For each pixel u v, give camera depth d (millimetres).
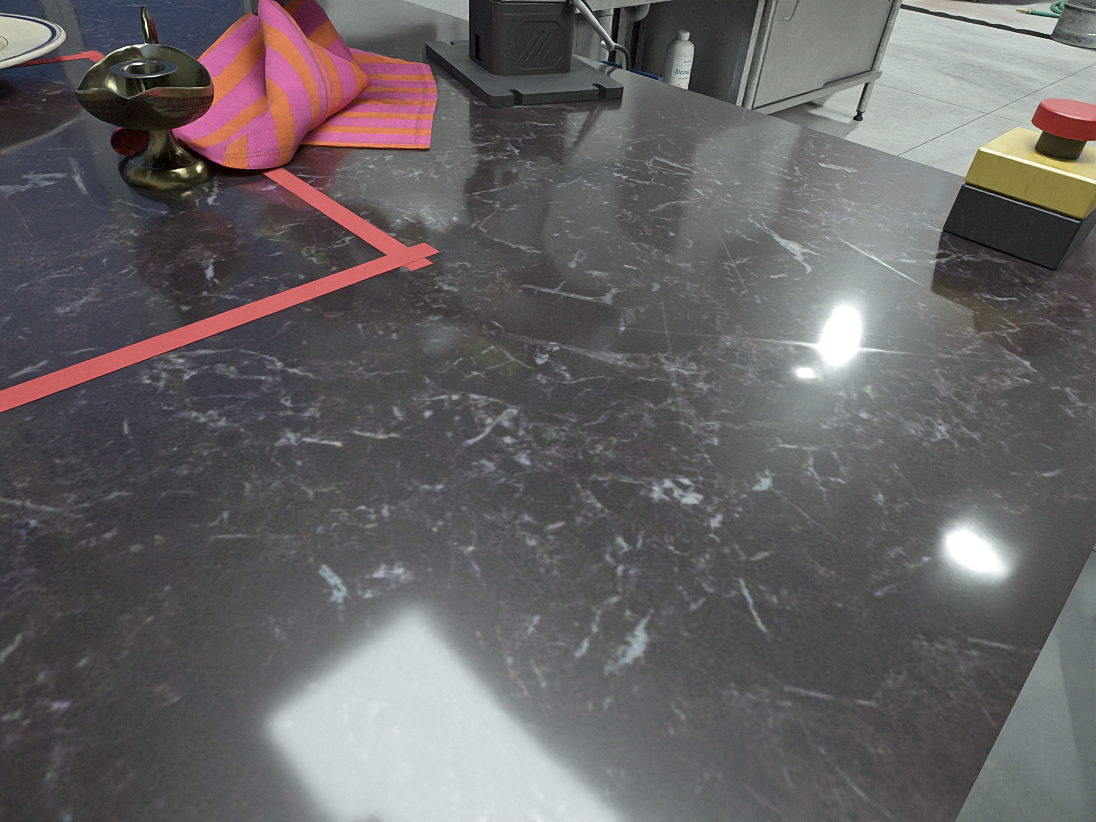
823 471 279
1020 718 1003
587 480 267
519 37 620
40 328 318
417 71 650
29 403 280
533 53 634
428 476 263
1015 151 426
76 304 334
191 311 336
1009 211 431
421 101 592
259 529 239
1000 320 379
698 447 285
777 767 189
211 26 741
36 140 481
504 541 242
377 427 282
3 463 255
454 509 252
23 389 285
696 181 501
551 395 305
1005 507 270
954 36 4662
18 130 492
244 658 203
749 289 387
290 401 291
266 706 193
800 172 527
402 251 394
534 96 605
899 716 203
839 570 242
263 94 541
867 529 257
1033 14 5488
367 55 657
